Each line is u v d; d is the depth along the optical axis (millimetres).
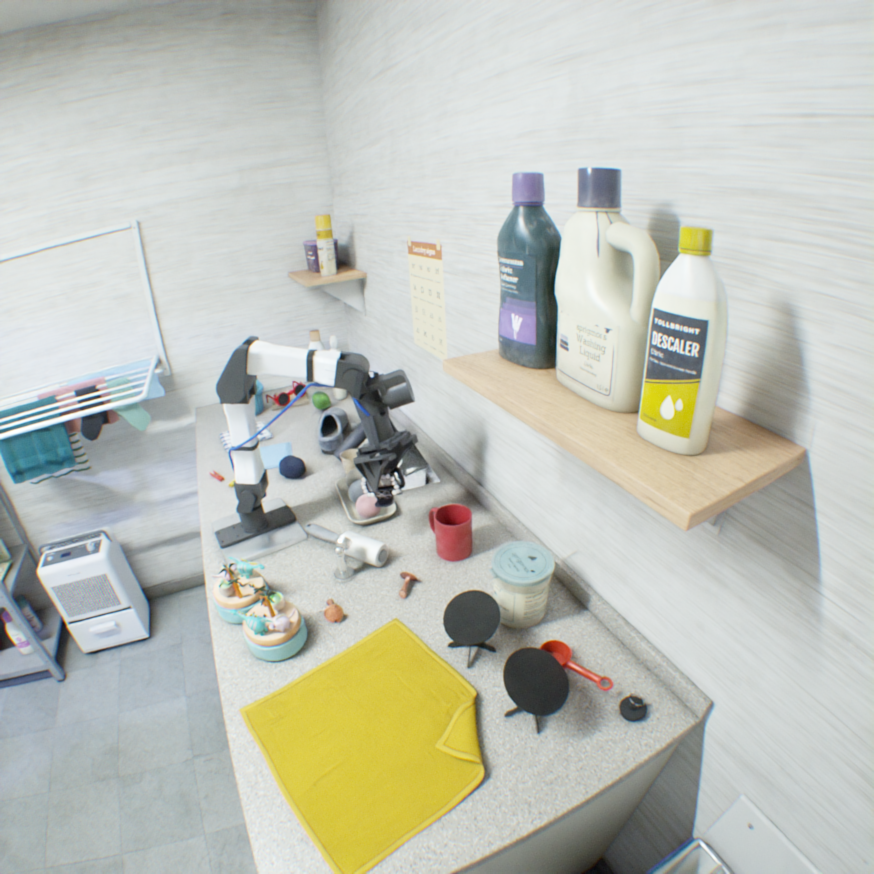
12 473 1434
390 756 653
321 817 565
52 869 994
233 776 1392
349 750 663
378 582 1000
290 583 1006
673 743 635
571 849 787
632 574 774
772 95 357
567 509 914
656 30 441
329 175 1782
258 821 556
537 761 628
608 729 659
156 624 2022
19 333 1500
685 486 404
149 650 1882
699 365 405
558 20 566
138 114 1387
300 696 754
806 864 450
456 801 581
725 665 605
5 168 1246
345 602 952
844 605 422
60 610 1682
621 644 803
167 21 1273
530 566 836
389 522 1183
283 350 947
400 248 1335
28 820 1122
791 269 411
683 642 683
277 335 1969
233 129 1557
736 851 582
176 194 1573
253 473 1057
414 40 937
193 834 1191
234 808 1287
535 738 663
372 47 1138
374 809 577
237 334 1895
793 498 472
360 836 541
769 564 516
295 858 510
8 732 1419
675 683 689
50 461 1478
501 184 832
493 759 638
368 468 1022
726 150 431
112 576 1735
